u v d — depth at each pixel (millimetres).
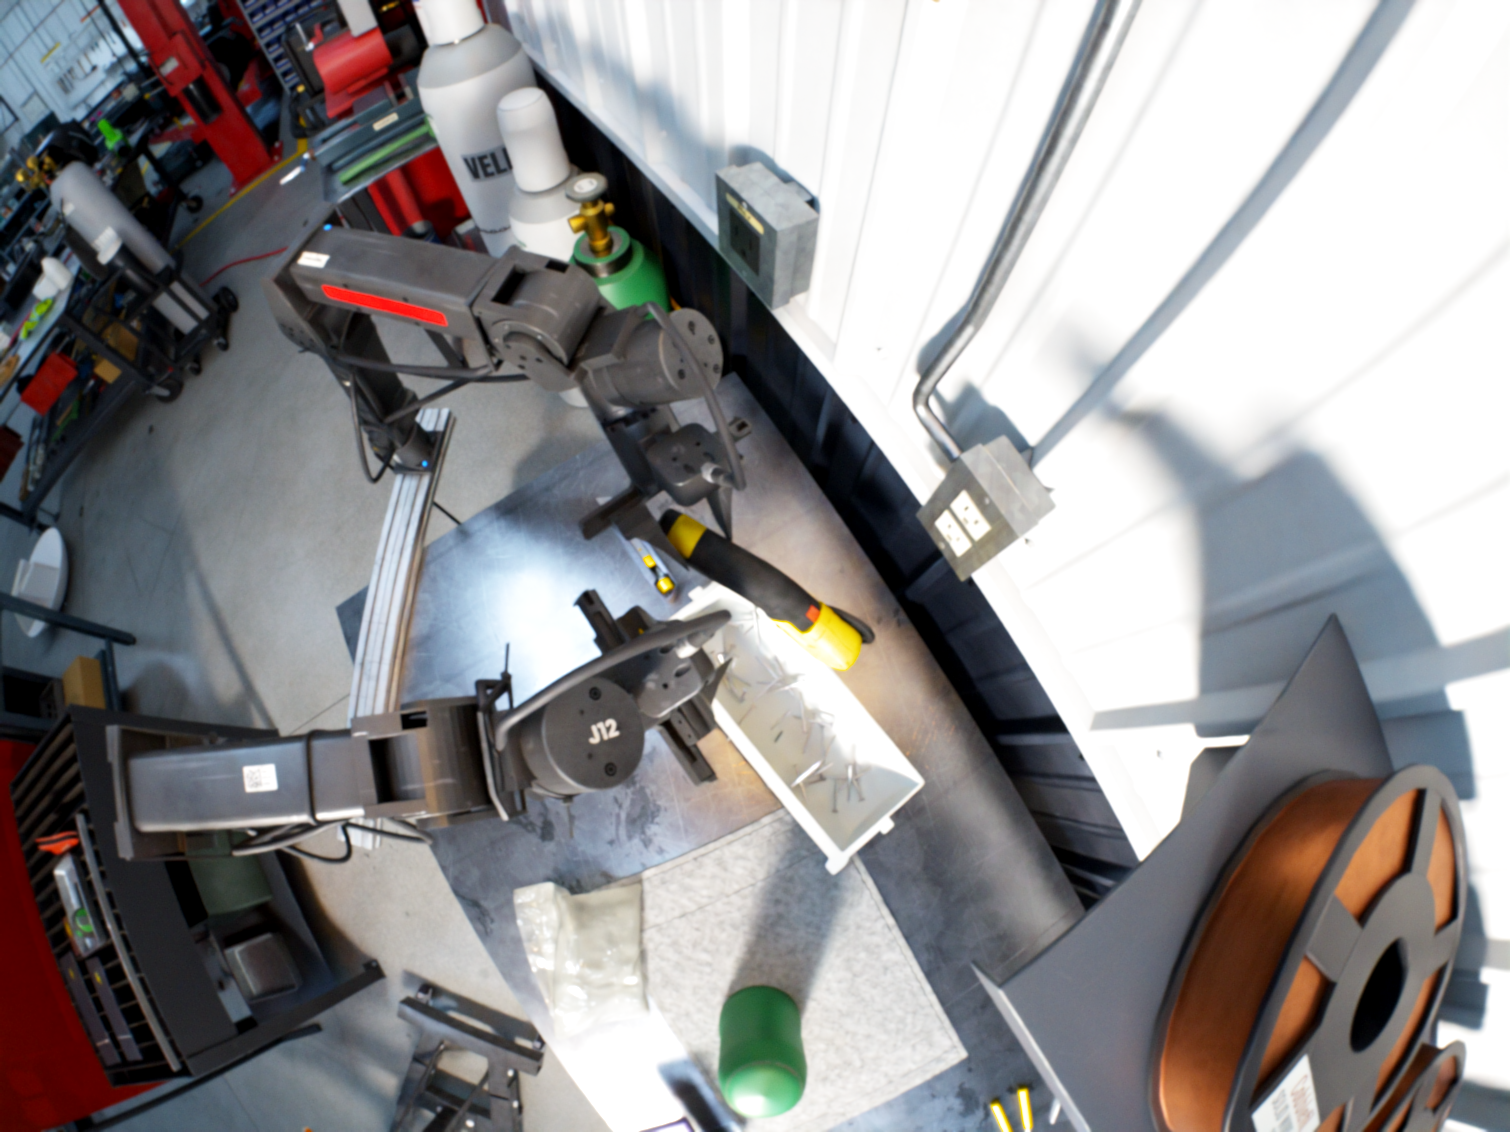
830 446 739
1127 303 252
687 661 328
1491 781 101
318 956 1159
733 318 769
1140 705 409
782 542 745
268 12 1963
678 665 330
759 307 709
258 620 1628
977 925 604
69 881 575
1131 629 384
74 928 497
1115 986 149
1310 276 144
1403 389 123
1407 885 99
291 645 1605
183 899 1056
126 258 1240
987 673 669
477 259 342
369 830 465
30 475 1496
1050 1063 141
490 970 1338
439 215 1763
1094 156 211
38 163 634
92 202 987
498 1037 1193
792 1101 404
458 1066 1231
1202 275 192
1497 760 99
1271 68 100
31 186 654
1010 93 225
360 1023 1249
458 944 1357
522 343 341
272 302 337
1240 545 254
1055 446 351
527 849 636
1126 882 160
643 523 451
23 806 622
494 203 992
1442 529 122
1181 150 166
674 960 595
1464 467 104
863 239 409
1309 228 125
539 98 674
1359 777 159
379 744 286
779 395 824
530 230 876
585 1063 553
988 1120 513
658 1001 579
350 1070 1185
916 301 427
